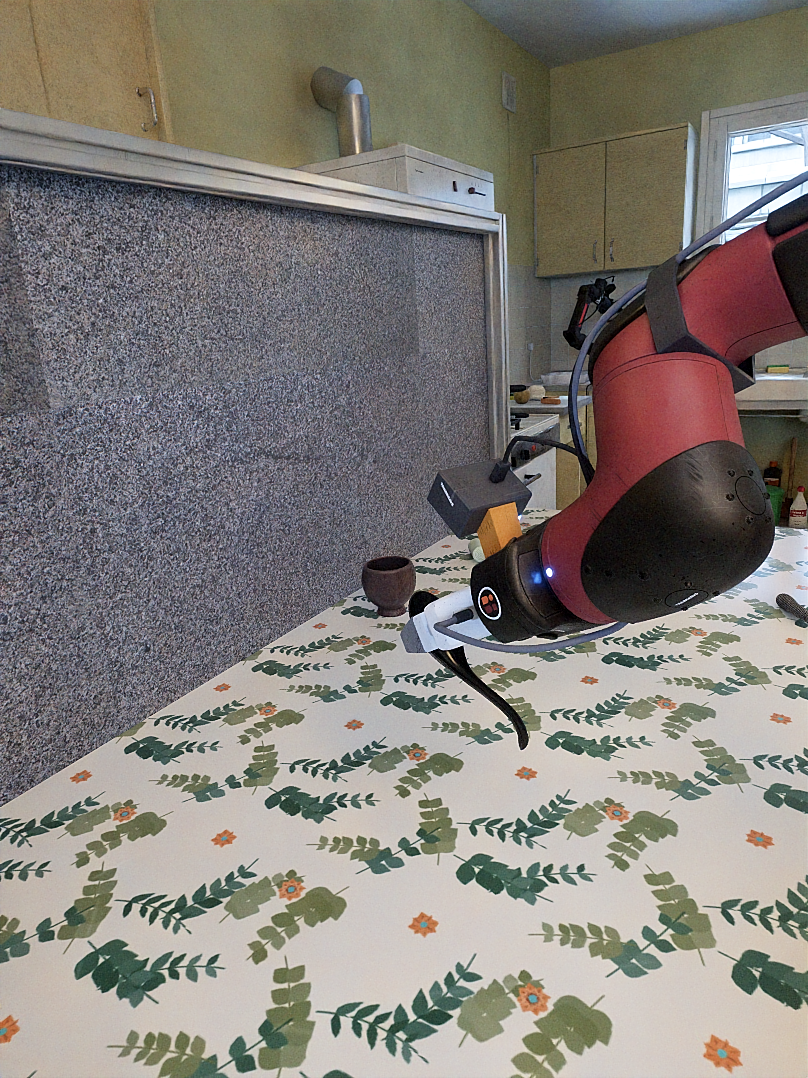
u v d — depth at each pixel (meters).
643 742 0.787
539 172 3.894
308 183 1.016
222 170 0.889
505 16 3.253
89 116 1.348
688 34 3.633
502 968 0.527
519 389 2.226
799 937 0.536
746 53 3.539
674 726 0.812
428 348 1.428
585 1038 0.473
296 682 0.974
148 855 0.668
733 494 0.377
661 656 0.975
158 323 0.866
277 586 1.103
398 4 2.652
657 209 3.657
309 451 1.138
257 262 0.999
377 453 1.307
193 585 0.955
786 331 0.422
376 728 0.850
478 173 2.306
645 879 0.600
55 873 0.654
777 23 3.446
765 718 0.815
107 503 0.829
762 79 3.537
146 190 0.833
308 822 0.697
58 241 0.748
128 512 0.855
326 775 0.768
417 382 1.404
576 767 0.752
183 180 0.829
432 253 1.406
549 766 0.757
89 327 0.788
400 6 2.664
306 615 1.172
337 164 2.030
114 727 0.868
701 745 0.774
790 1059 0.451
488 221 1.534
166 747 0.842
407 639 0.612
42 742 0.788
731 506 0.376
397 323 1.322
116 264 0.809
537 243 4.006
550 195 3.899
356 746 0.817
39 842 0.696
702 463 0.387
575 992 0.505
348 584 1.268
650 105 3.809
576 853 0.633
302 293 1.086
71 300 0.767
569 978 0.516
